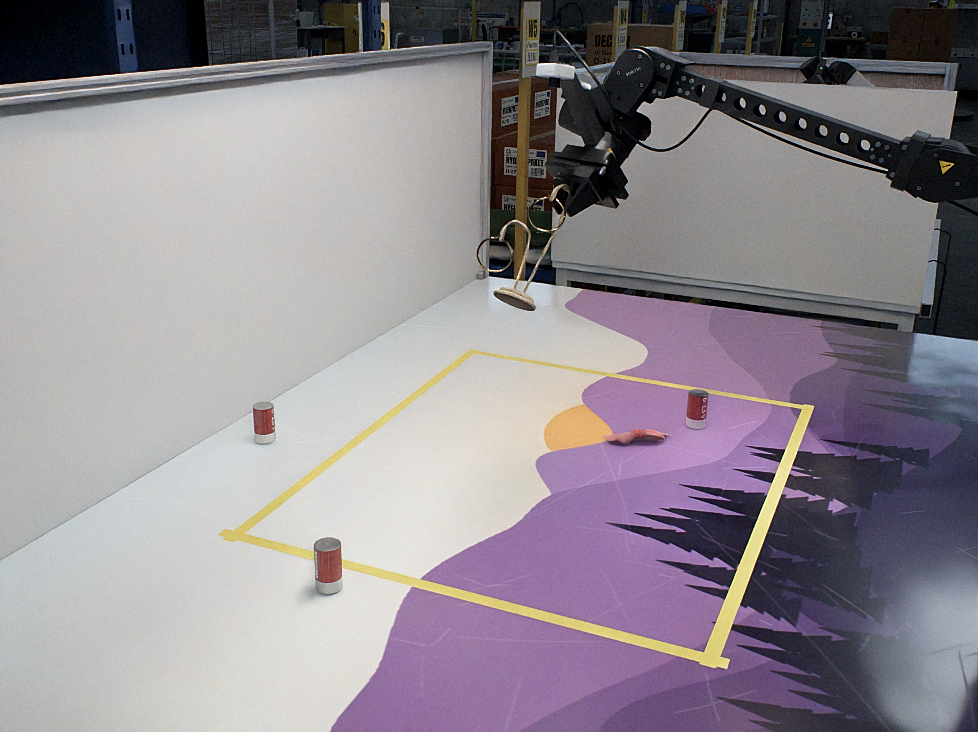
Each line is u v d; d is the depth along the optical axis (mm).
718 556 1308
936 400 1828
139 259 1418
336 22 19511
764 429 1693
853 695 1052
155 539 1324
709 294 3011
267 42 7440
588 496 1457
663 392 1842
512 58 15823
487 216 2499
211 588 1219
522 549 1316
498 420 1709
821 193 2776
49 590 1209
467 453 1586
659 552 1315
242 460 1549
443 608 1187
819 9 13920
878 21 17114
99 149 1318
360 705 1024
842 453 1609
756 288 2937
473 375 1907
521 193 3238
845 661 1106
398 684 1056
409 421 1699
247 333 1681
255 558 1284
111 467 1429
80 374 1347
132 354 1434
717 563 1292
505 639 1133
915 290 2754
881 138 1205
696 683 1066
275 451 1581
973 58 16125
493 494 1458
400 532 1352
